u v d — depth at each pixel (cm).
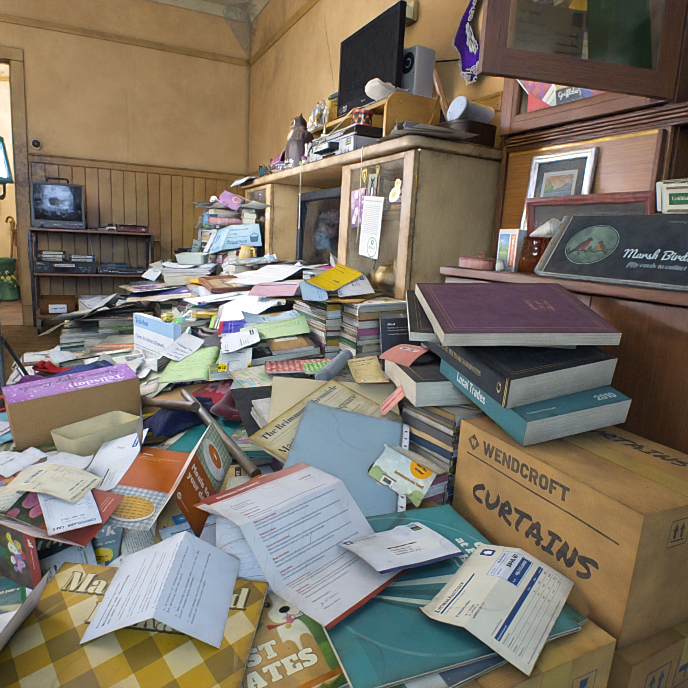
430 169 153.5
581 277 109.0
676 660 71.4
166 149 447.0
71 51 401.8
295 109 369.2
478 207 163.9
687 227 94.4
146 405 144.9
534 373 86.9
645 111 112.0
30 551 75.0
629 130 117.0
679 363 92.7
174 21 428.9
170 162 450.6
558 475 76.8
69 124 411.7
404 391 114.0
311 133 253.5
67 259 430.0
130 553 85.9
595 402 89.5
